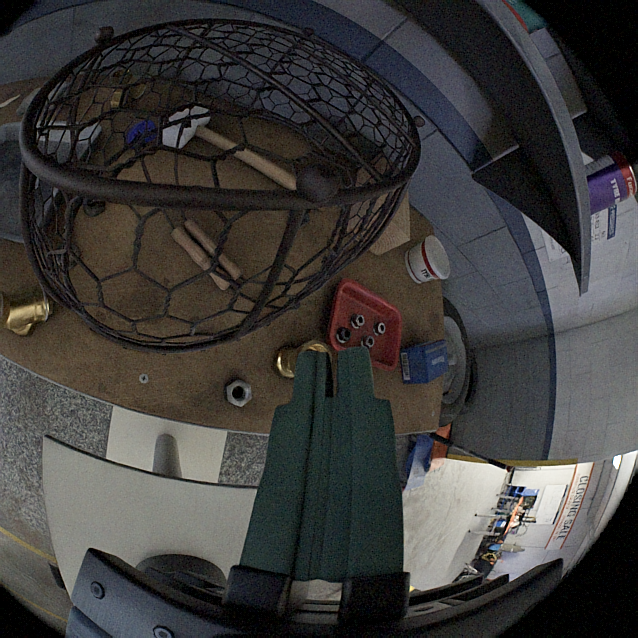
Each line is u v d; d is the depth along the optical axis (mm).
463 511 1966
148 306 266
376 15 163
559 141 64
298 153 437
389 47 222
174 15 177
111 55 229
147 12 150
